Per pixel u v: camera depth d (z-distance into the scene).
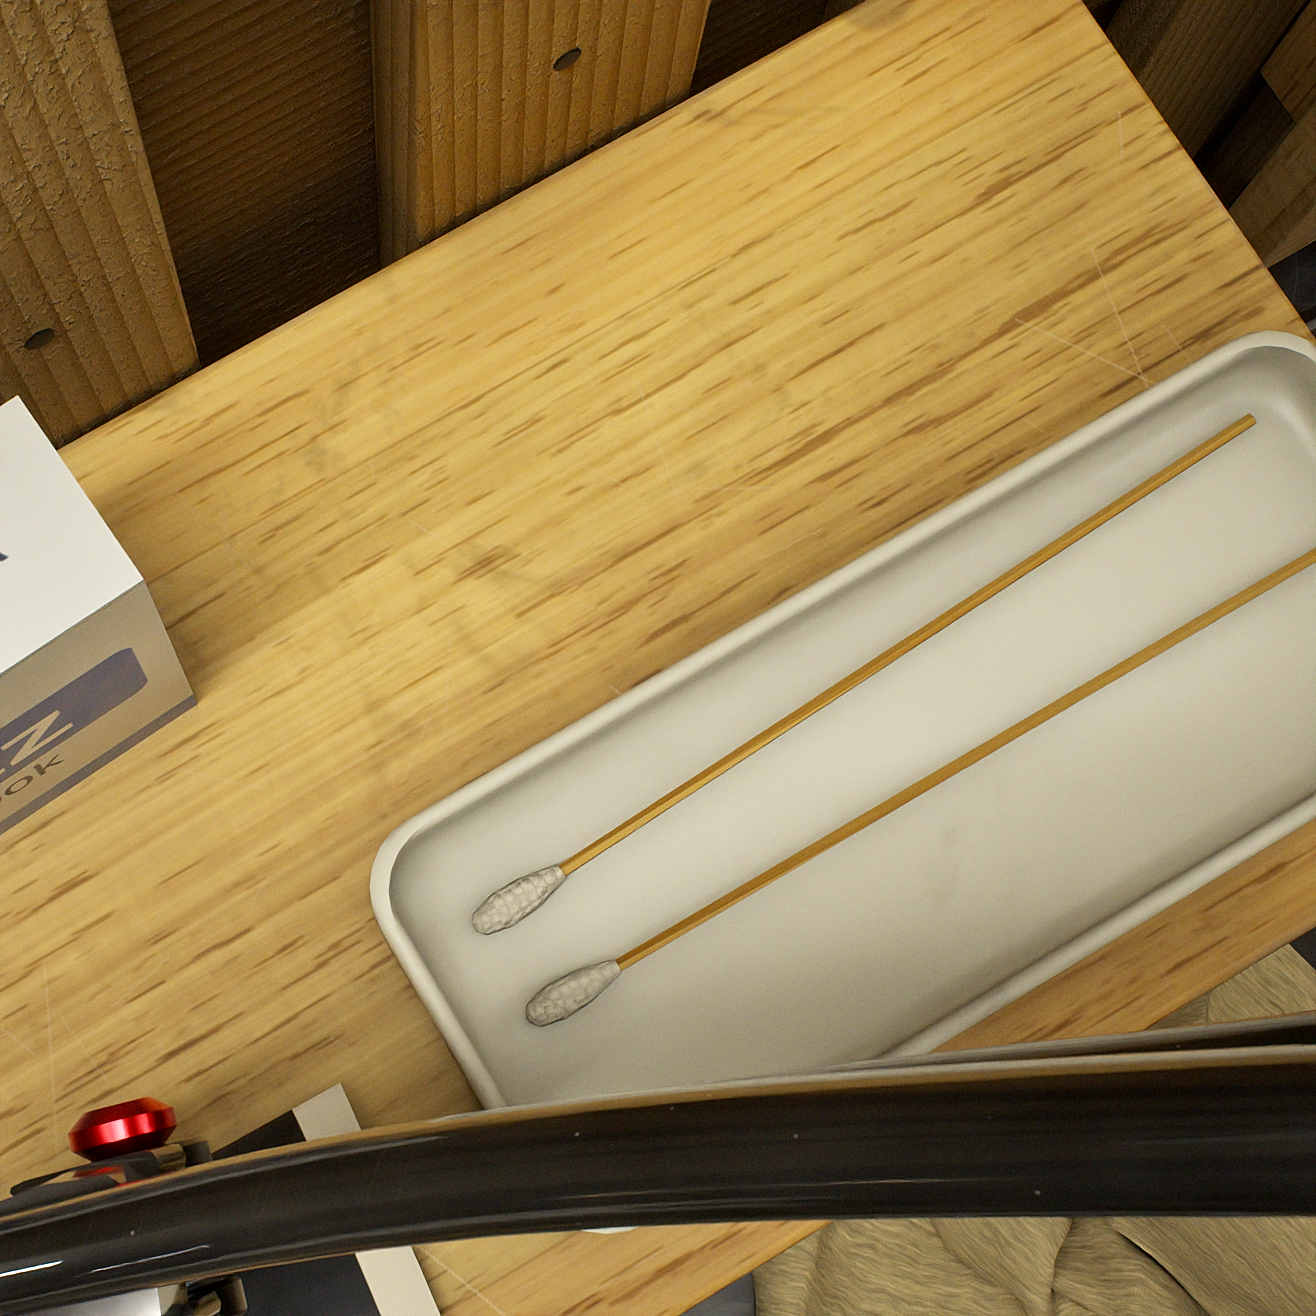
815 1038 0.368
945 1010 0.366
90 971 0.373
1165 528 0.383
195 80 0.339
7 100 0.285
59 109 0.294
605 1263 0.365
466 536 0.386
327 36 0.349
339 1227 0.238
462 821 0.372
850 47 0.402
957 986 0.369
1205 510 0.384
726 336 0.392
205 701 0.381
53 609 0.307
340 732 0.380
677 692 0.375
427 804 0.378
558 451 0.389
